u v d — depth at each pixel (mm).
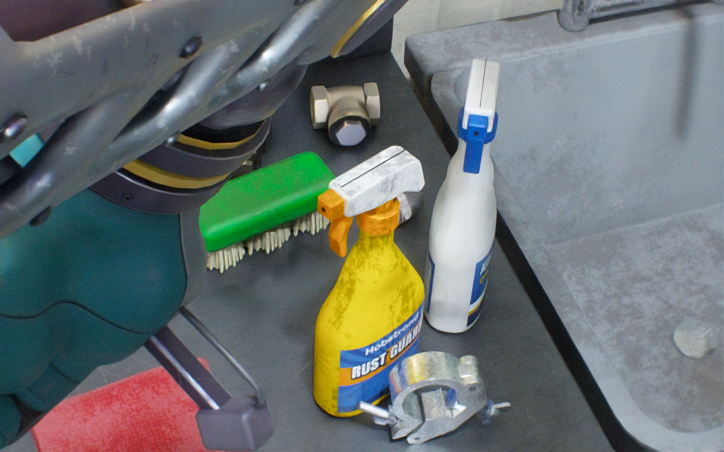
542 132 1625
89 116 256
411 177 1038
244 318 1255
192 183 475
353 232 1337
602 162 1697
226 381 1205
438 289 1213
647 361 1645
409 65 1548
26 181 261
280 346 1235
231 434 526
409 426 1148
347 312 1095
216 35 267
